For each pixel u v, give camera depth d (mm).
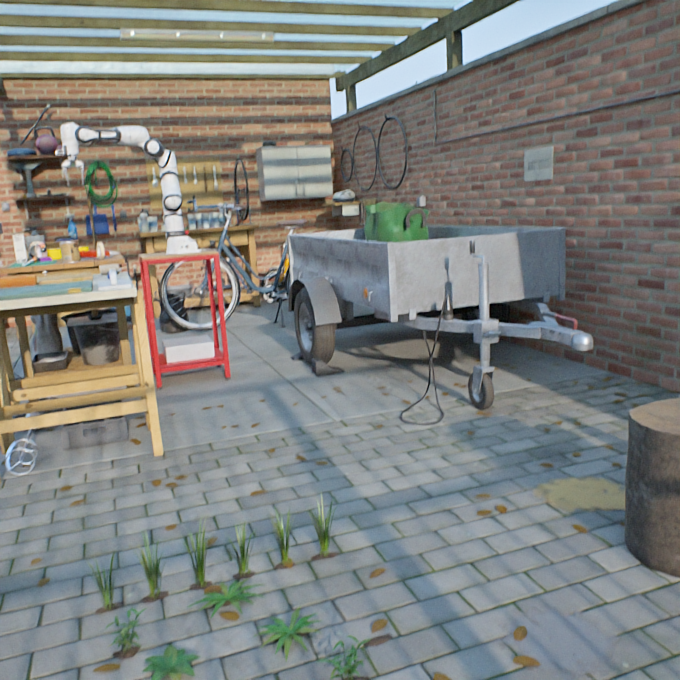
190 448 3110
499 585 1872
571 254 4146
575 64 3904
